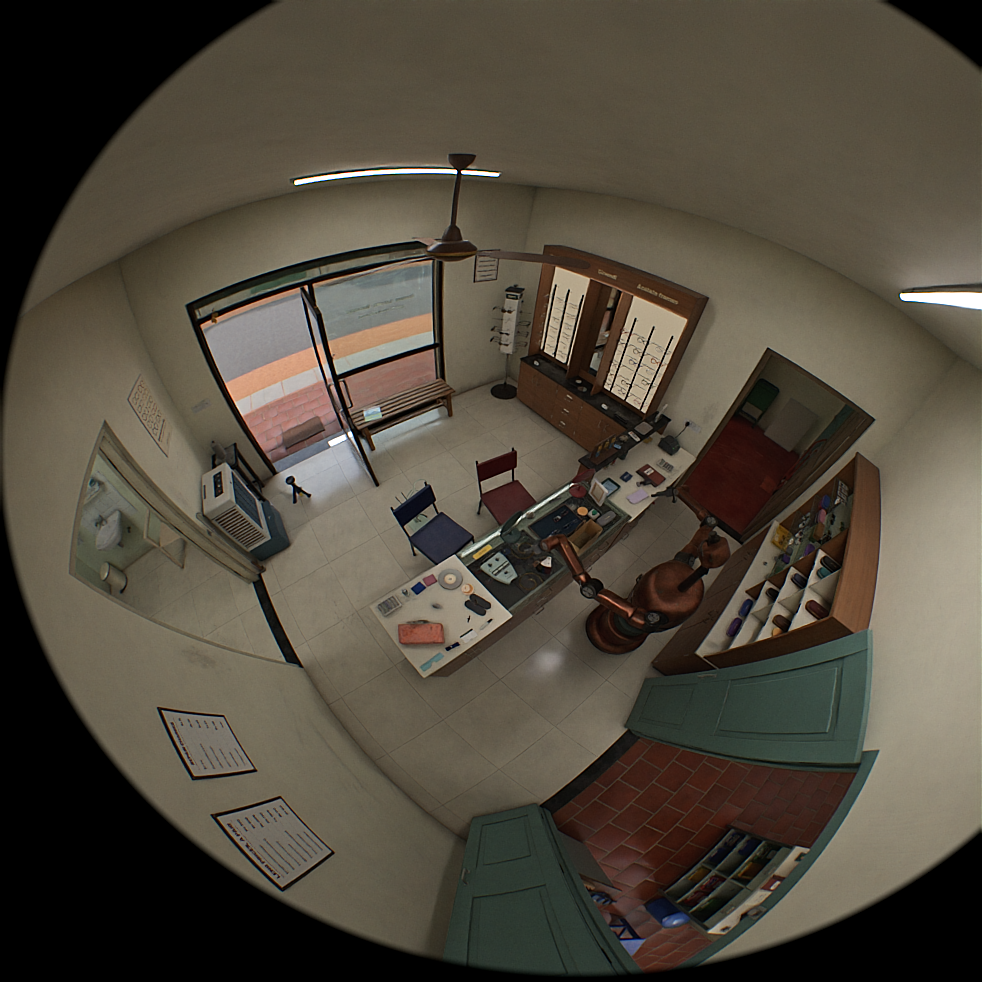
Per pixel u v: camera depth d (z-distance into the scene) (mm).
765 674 1021
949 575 597
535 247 3301
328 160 509
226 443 2027
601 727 1809
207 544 1322
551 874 367
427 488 2260
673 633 2524
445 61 112
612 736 1756
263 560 2043
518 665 2112
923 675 410
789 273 1841
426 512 2964
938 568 680
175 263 771
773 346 2237
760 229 1348
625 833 1026
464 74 150
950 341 926
